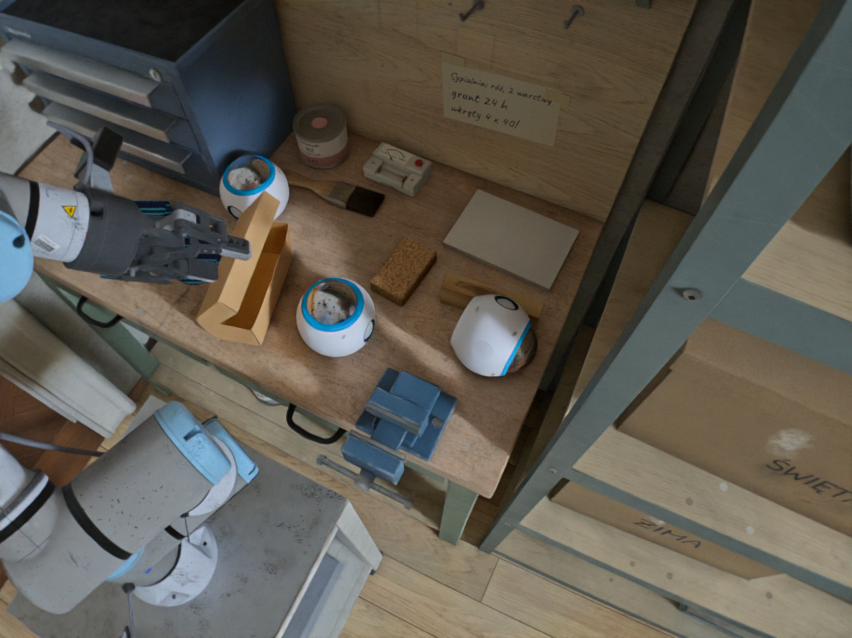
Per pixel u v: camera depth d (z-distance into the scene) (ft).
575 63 2.553
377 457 2.310
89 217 1.494
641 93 2.522
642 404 2.127
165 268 1.832
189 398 5.287
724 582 3.386
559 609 4.831
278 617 2.326
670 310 1.223
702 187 2.926
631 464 2.334
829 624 3.234
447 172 3.498
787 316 1.082
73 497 1.243
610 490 2.326
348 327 2.625
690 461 2.307
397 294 2.943
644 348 1.383
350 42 3.044
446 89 3.021
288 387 2.785
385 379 2.760
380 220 3.307
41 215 1.394
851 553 2.130
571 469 2.326
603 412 1.761
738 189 0.898
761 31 1.488
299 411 3.248
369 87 3.262
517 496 3.005
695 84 2.407
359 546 3.430
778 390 1.640
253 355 2.871
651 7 2.185
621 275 2.806
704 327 1.748
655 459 2.343
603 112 2.700
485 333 2.521
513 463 5.493
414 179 3.345
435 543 5.118
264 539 2.489
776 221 0.911
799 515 2.214
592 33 2.395
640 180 3.083
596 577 4.664
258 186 3.032
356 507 5.278
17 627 4.647
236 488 2.102
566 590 4.911
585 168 3.037
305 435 3.001
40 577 1.164
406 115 3.318
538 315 2.804
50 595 1.176
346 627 4.756
